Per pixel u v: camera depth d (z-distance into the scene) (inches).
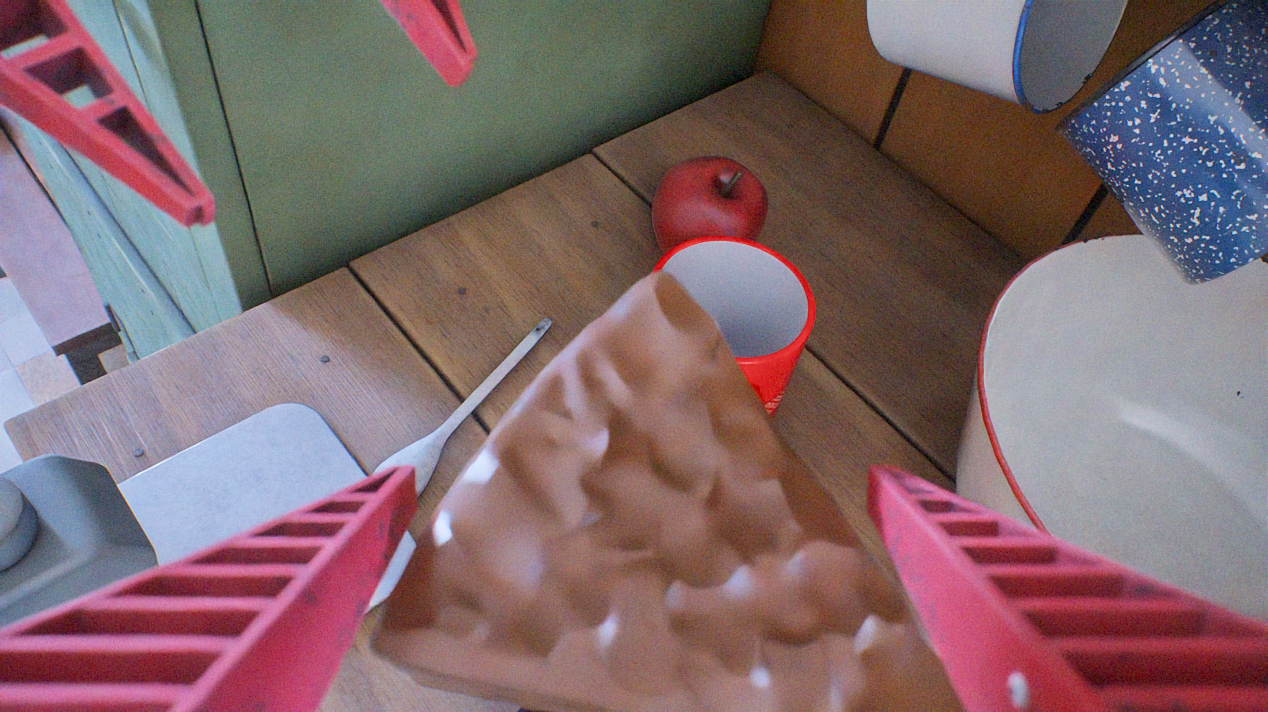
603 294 22.51
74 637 4.35
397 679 16.46
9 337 60.20
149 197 6.02
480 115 22.95
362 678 16.40
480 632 5.76
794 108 27.86
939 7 15.82
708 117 27.10
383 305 21.60
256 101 18.53
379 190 22.37
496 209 23.80
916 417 21.40
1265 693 3.58
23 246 56.35
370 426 19.49
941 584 5.14
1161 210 14.49
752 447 6.47
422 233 22.98
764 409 6.74
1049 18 17.64
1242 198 13.55
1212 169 13.67
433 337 21.10
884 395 21.67
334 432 19.30
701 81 28.25
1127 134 14.28
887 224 25.26
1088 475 20.72
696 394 6.65
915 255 24.66
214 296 23.85
